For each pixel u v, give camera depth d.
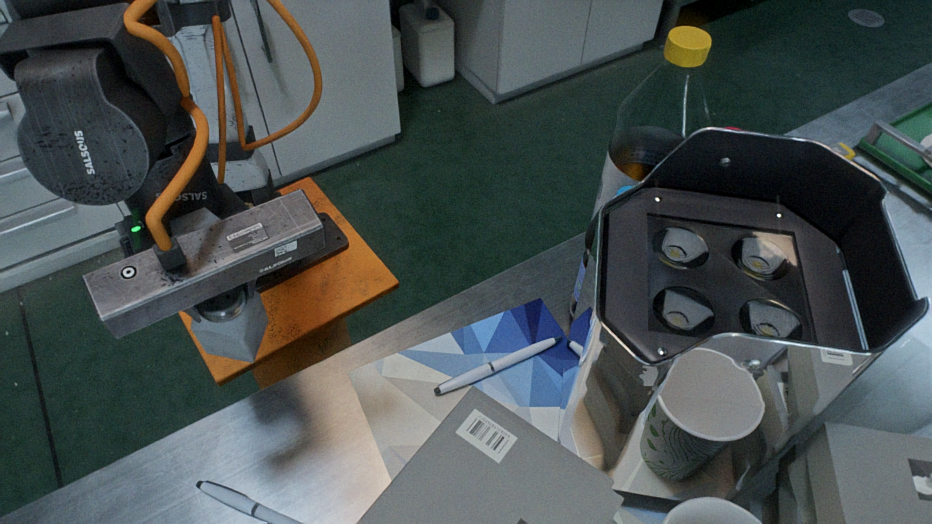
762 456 0.401
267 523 0.508
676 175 0.441
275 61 1.579
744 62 2.341
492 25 1.946
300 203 0.359
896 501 0.346
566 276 0.670
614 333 0.367
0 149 1.387
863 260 0.385
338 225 0.826
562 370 0.598
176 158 0.379
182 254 0.323
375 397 0.579
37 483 1.334
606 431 0.430
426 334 0.623
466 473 0.356
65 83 0.283
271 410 0.571
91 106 0.290
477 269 1.707
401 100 2.180
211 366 0.692
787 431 0.371
